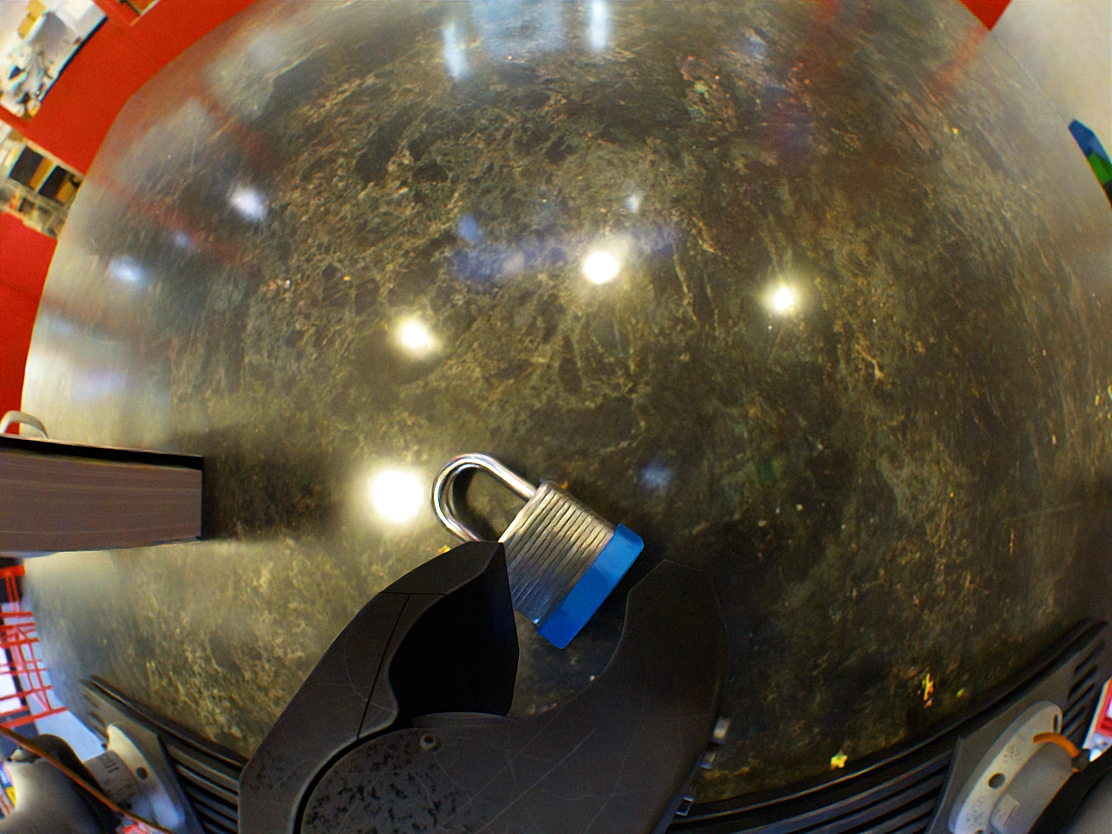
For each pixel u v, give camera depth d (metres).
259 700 0.185
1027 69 0.622
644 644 0.078
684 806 0.071
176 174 0.271
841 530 0.165
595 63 0.220
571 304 0.196
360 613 0.088
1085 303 0.150
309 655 0.186
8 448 0.083
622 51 0.220
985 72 0.188
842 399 0.174
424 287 0.206
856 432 0.171
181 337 0.229
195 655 0.194
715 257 0.191
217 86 0.295
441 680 0.096
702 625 0.085
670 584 0.104
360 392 0.202
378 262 0.213
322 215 0.225
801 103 0.200
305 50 0.273
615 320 0.192
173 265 0.244
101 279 0.270
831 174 0.191
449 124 0.224
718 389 0.182
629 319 0.191
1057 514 0.139
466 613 0.106
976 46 0.194
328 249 0.219
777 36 0.212
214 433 0.213
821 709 0.152
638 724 0.058
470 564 0.117
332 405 0.203
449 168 0.217
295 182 0.234
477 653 0.112
